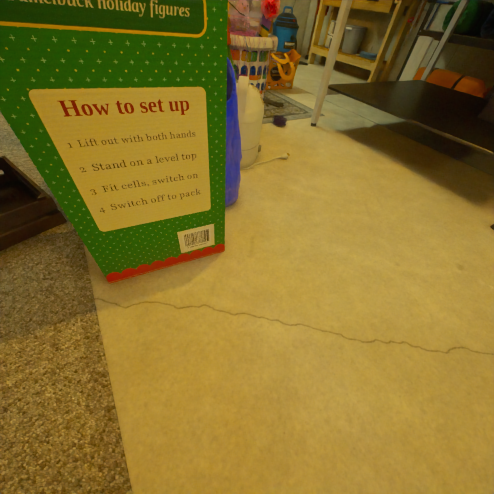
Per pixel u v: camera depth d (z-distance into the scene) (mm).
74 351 500
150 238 573
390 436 451
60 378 465
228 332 559
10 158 975
